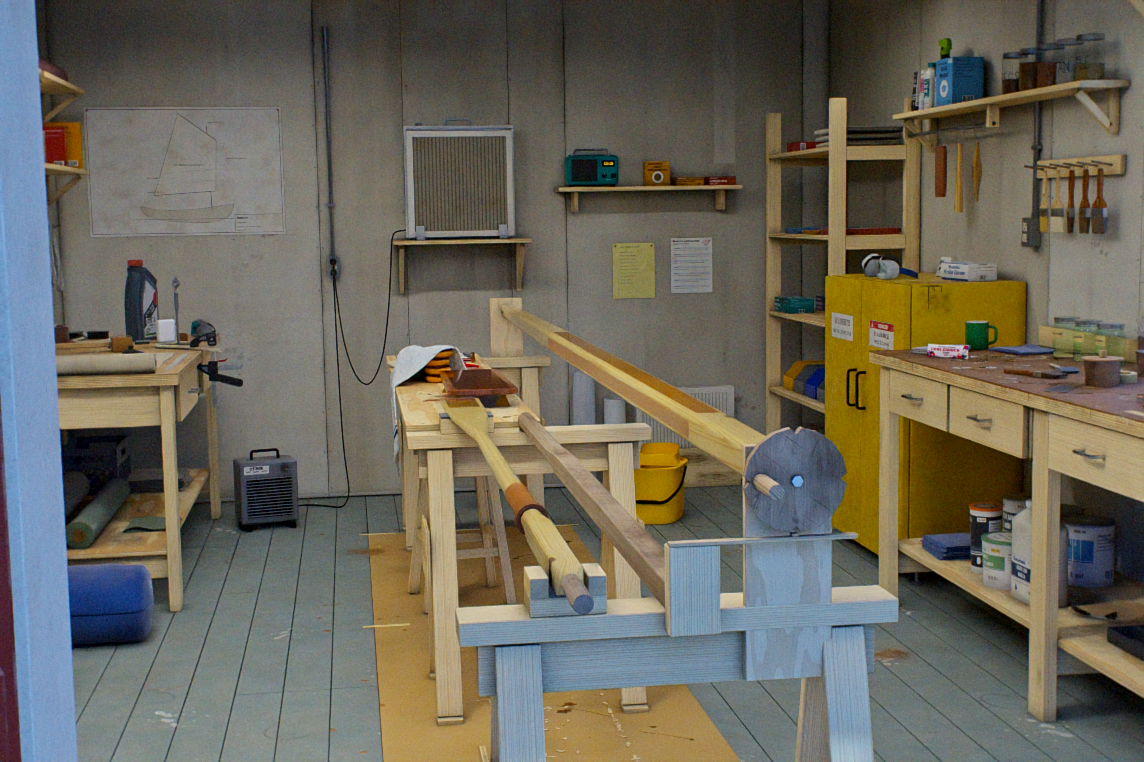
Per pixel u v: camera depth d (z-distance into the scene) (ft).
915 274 18.851
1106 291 15.977
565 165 24.069
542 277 24.461
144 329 21.519
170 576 17.439
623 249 24.598
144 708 14.063
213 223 23.580
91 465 20.851
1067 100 16.701
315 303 23.964
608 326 24.716
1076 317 15.892
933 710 13.649
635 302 24.738
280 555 20.285
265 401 24.022
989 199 18.785
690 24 24.354
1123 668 12.409
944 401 15.097
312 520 22.577
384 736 13.177
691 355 24.981
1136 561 15.554
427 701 14.099
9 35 3.423
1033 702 13.475
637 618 7.573
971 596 17.598
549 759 12.558
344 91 23.659
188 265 23.605
